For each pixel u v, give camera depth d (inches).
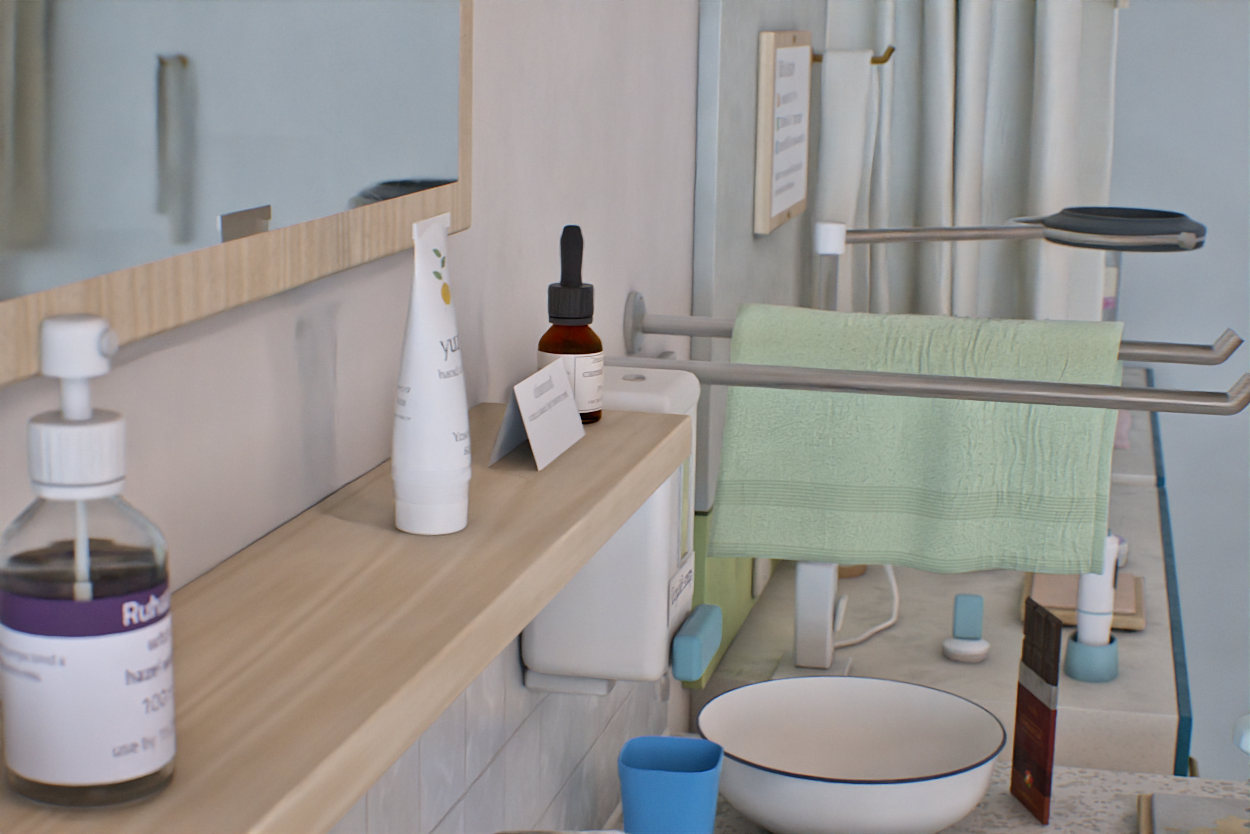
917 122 88.98
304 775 22.19
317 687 25.08
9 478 24.33
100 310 24.71
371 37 33.26
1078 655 69.42
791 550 56.14
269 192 29.56
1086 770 61.12
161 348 28.23
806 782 52.40
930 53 84.93
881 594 79.48
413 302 31.43
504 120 43.83
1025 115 88.51
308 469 33.96
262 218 29.38
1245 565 132.89
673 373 46.81
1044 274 84.13
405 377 31.85
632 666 45.40
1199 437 132.06
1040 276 84.22
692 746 52.02
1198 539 133.26
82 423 20.66
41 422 20.67
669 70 60.02
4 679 20.99
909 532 55.64
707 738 54.83
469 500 34.72
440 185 37.27
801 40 76.76
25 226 22.76
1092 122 87.42
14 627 20.67
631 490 37.12
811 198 86.00
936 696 59.05
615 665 45.48
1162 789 59.63
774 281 77.43
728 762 53.95
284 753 22.83
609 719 55.85
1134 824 56.99
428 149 36.47
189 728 23.53
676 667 45.57
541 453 37.37
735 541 56.52
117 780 20.94
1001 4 86.04
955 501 54.76
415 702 25.57
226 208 28.12
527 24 45.08
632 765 51.88
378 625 27.65
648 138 57.81
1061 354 53.82
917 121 88.98
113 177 24.77
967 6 84.06
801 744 59.73
